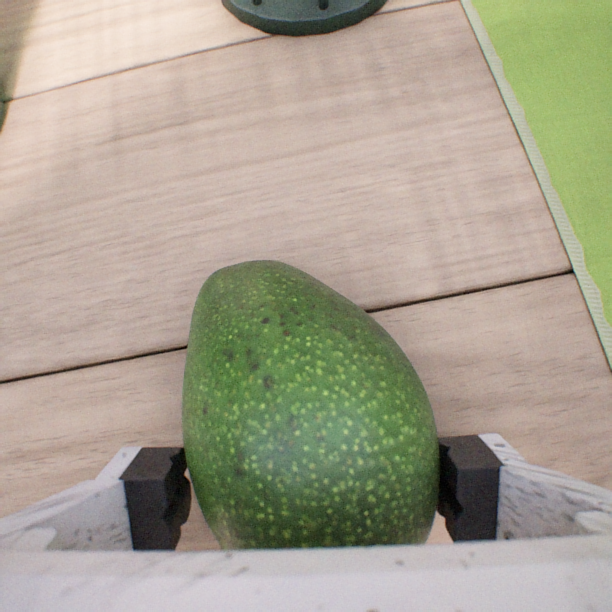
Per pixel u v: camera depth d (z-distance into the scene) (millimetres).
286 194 154
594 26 162
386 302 140
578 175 145
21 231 161
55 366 145
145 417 137
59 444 137
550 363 129
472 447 91
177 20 184
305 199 153
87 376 143
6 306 153
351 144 157
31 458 137
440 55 165
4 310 153
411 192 150
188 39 180
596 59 157
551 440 123
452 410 128
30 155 171
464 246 142
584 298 133
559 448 122
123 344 144
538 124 151
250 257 149
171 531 87
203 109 169
